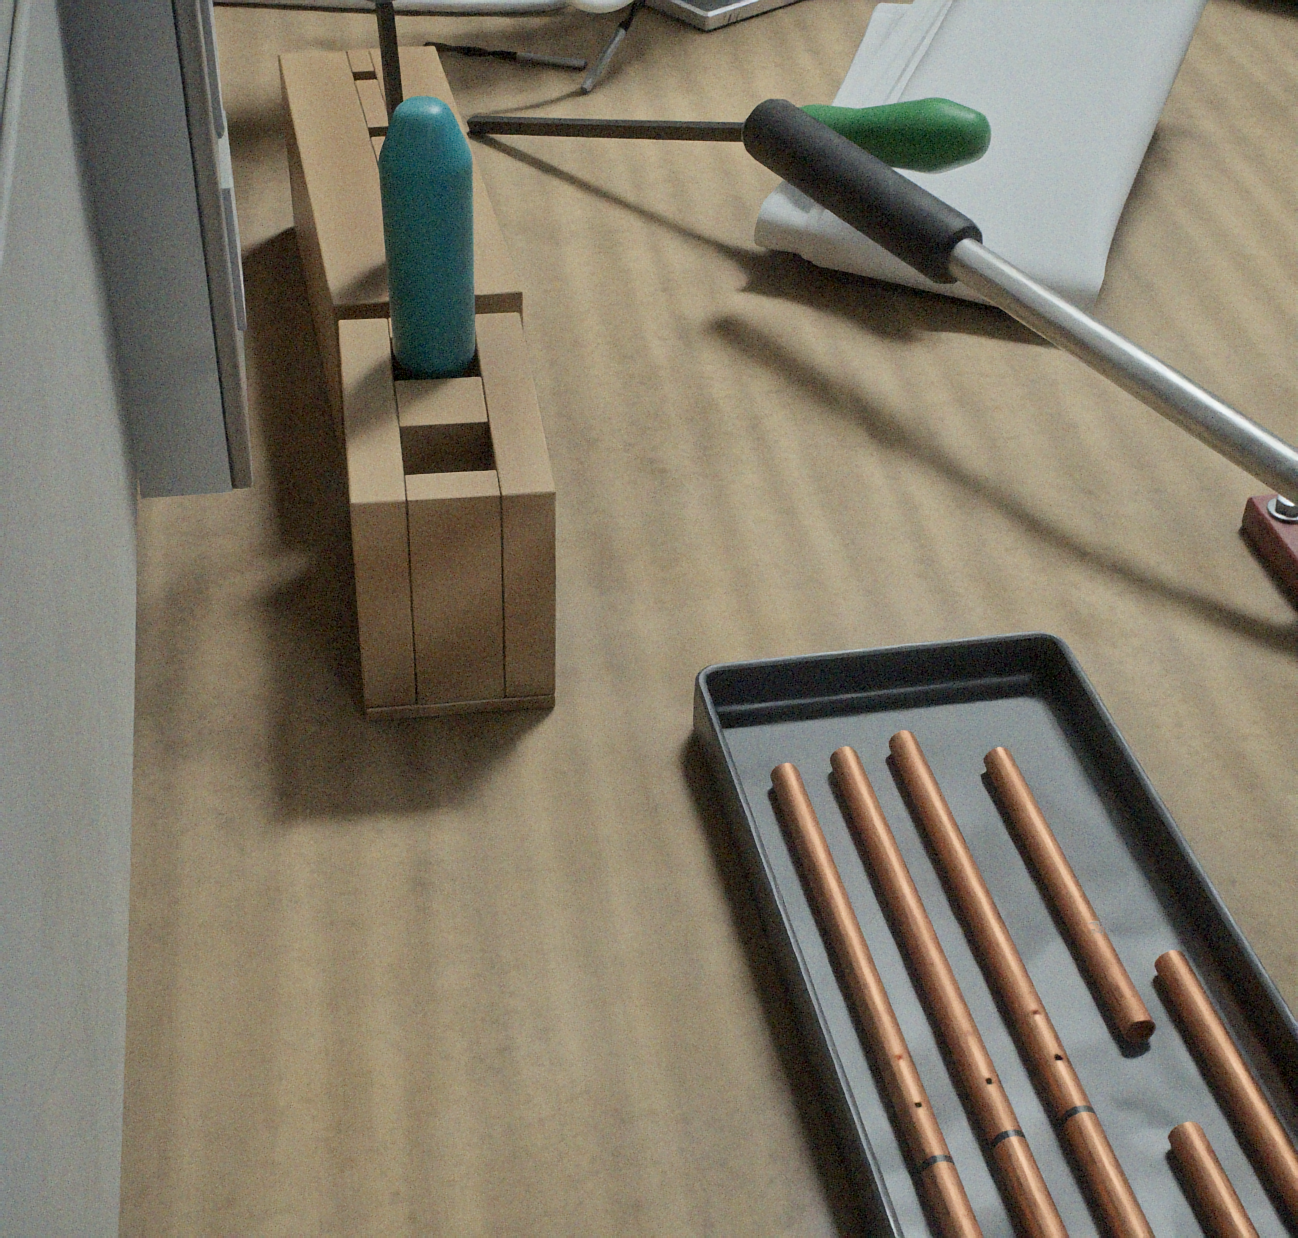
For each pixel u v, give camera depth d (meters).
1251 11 1.037
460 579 0.565
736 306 0.793
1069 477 0.701
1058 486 0.696
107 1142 0.248
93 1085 0.238
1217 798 0.572
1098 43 0.855
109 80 0.340
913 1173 0.464
